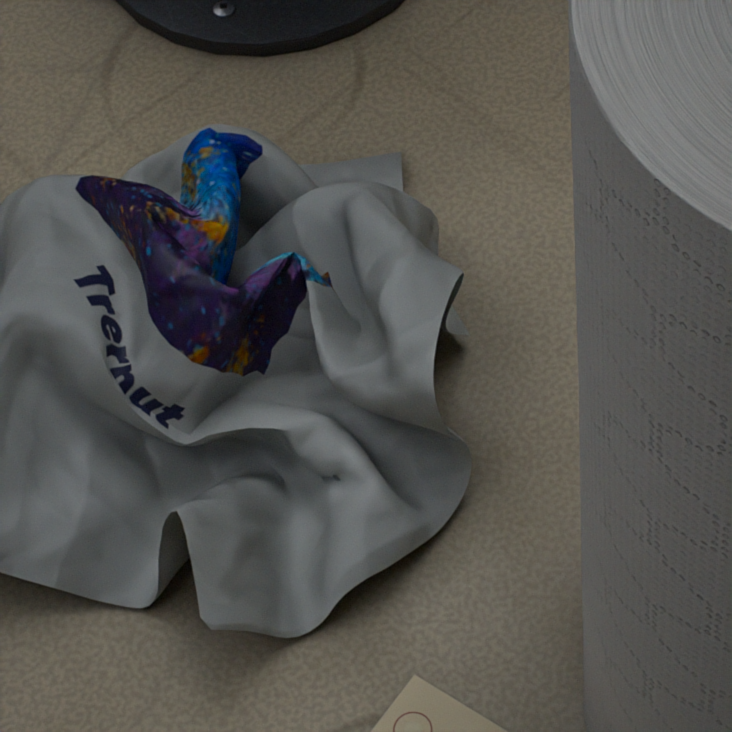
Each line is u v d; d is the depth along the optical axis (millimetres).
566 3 633
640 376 337
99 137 620
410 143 607
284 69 629
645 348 329
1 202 609
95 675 517
